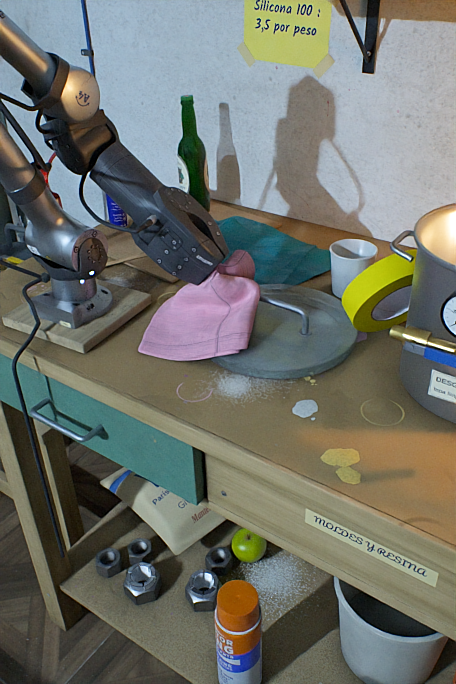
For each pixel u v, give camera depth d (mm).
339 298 1021
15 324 963
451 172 1065
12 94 1604
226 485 840
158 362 891
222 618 1096
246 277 958
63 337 919
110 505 1816
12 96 1607
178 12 1220
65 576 1431
